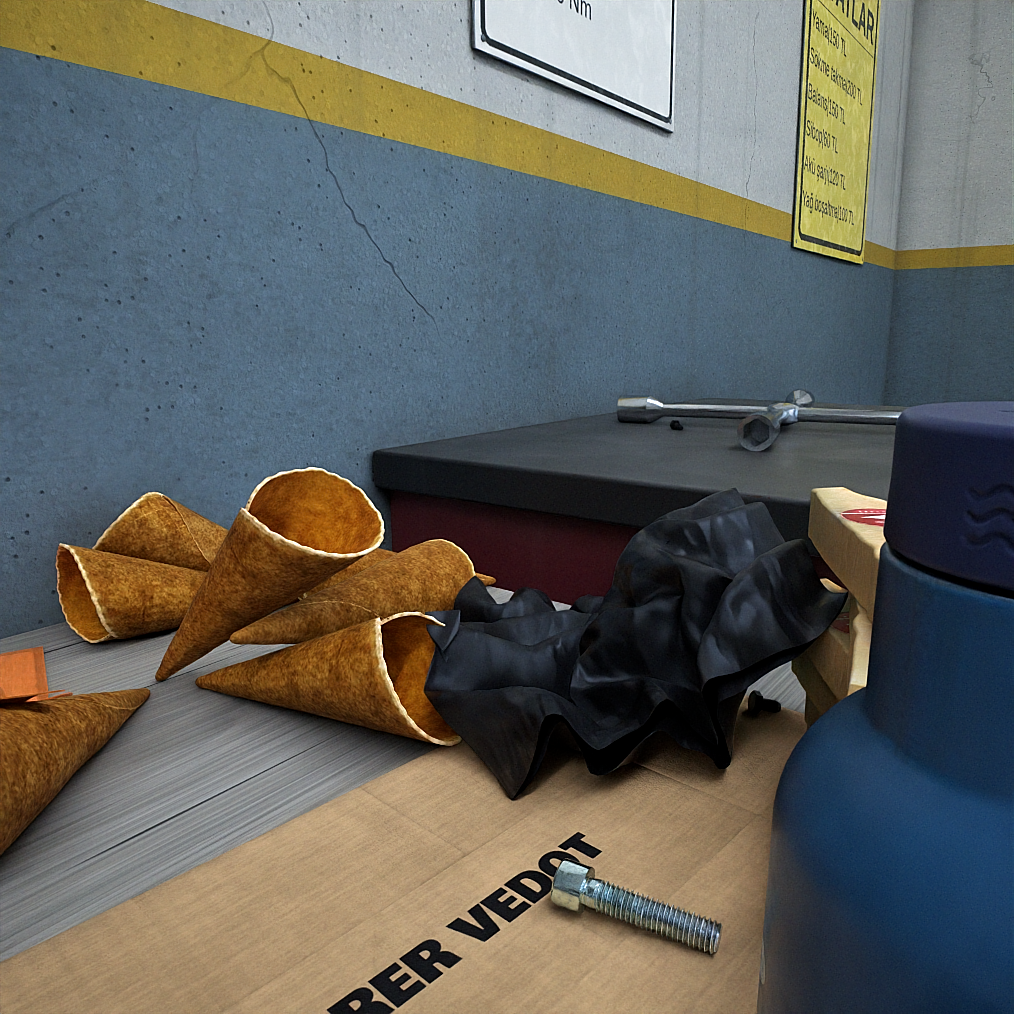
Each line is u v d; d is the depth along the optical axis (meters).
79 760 0.318
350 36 0.642
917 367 2.156
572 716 0.306
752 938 0.233
